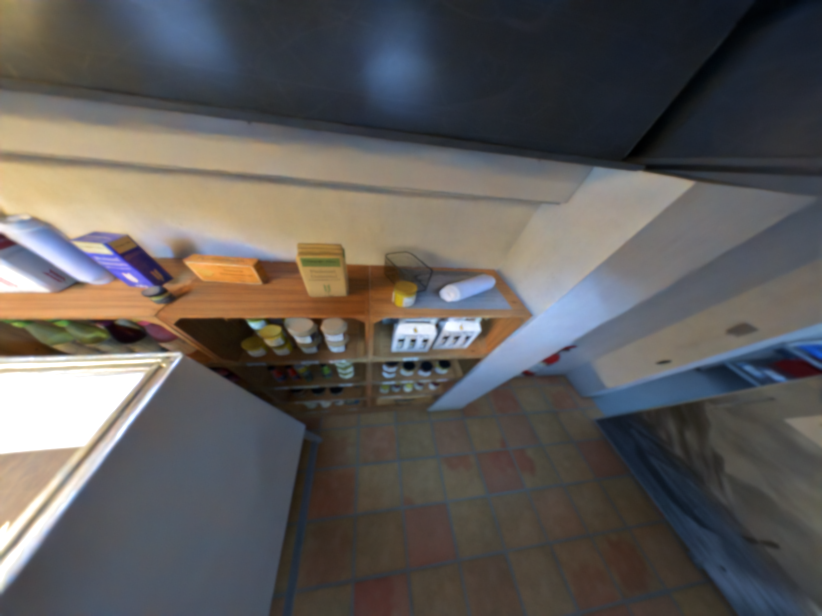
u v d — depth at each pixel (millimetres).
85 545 262
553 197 577
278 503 824
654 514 1566
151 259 569
